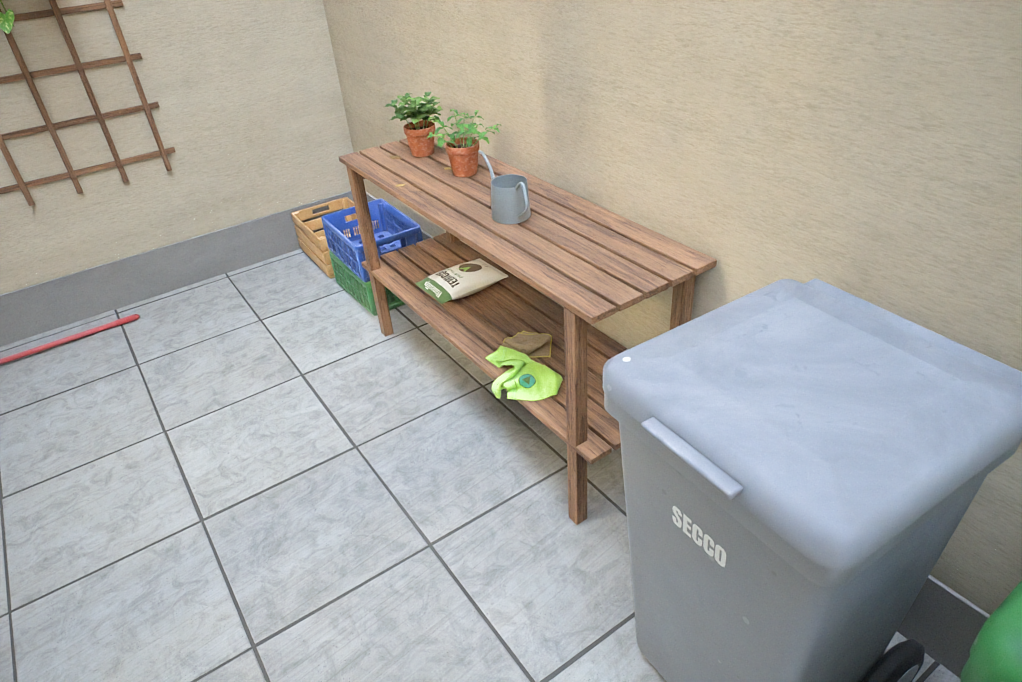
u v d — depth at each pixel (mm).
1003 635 703
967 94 1086
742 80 1419
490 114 2270
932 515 942
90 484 2206
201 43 2870
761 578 1006
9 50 2525
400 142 2549
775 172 1437
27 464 2307
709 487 991
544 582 1798
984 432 938
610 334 2173
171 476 2213
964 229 1167
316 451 2268
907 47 1133
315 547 1940
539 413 1881
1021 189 1074
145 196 3008
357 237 3149
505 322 2267
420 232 2869
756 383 1032
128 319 3014
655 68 1602
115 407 2532
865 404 979
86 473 2250
